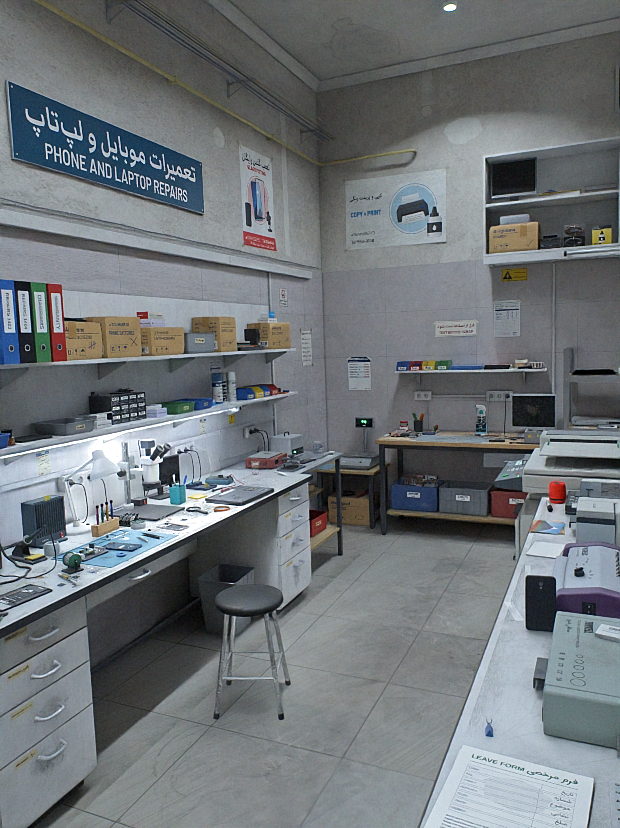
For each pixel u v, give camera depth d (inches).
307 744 103.92
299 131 218.52
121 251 138.32
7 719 80.74
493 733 46.59
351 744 103.52
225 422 175.76
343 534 215.59
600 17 188.27
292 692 119.47
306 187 224.07
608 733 44.31
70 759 90.43
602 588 63.22
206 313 166.85
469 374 218.90
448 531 214.92
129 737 107.44
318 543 179.26
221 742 105.21
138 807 90.98
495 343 214.42
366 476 219.88
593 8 182.88
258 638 141.81
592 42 194.10
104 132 132.57
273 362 201.18
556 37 196.89
